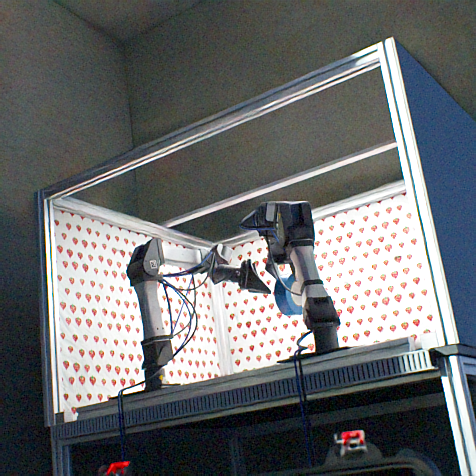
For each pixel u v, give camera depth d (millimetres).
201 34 3858
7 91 3296
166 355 2228
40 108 3448
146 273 2274
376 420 2961
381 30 3291
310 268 2033
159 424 2079
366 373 1726
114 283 2752
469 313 1781
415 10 3219
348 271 2952
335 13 3438
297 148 3407
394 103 1851
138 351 2760
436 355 1674
